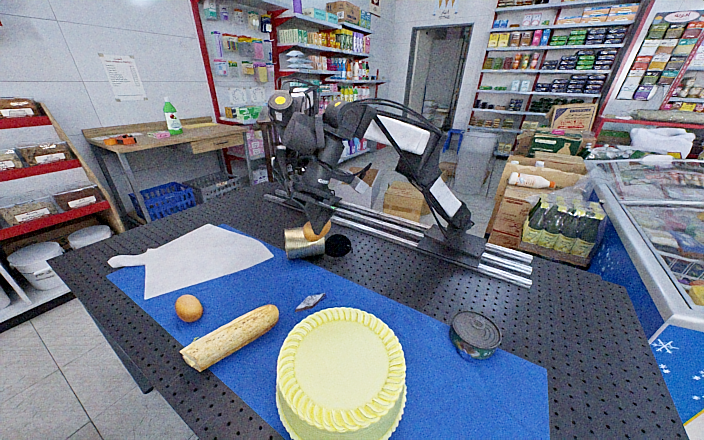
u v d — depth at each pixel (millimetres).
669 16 3150
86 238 1668
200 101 2478
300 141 489
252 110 2600
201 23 2279
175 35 2168
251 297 699
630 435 443
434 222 2651
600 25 3552
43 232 1661
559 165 1876
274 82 3109
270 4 2504
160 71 2151
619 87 3609
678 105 3410
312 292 719
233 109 2555
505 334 614
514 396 493
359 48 3785
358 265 829
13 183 1415
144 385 1154
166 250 853
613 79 3613
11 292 1555
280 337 594
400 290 735
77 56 1746
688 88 3318
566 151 2112
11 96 1545
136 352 557
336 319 553
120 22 1873
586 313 675
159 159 2325
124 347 565
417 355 562
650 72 3362
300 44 2847
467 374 528
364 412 396
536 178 1715
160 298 689
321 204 542
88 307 659
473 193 3354
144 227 1005
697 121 2556
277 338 591
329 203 1145
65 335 1432
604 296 731
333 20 3203
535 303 702
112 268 792
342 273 793
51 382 1215
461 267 831
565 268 842
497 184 3665
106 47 1849
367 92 4245
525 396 493
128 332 598
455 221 804
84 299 682
